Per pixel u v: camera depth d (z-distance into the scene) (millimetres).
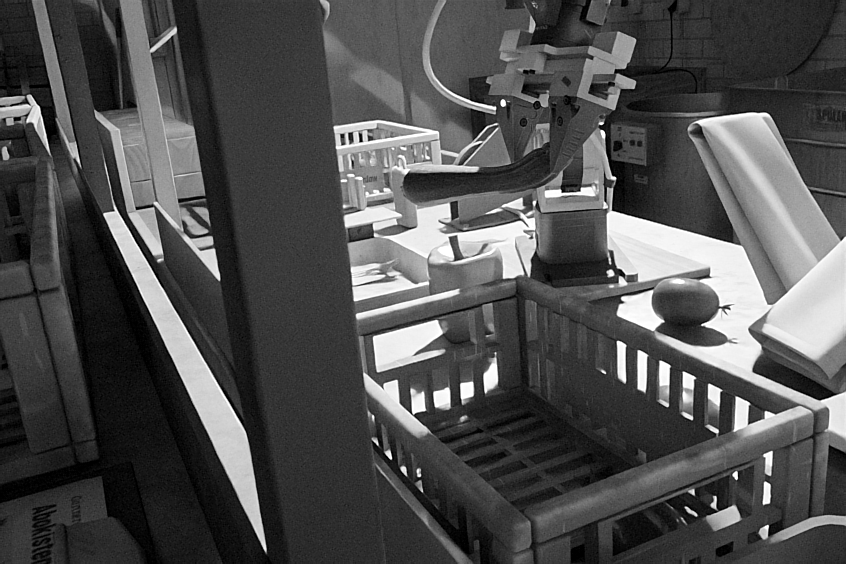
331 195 206
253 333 207
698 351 510
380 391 498
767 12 3114
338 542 233
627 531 454
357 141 1795
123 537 355
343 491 229
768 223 806
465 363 818
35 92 4702
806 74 2799
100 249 907
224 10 184
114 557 341
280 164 198
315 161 202
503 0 4202
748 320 856
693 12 3561
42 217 491
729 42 3297
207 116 194
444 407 684
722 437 411
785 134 2493
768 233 805
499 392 701
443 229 1329
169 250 1177
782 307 738
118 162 1656
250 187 197
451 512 442
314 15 193
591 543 389
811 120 2394
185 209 1673
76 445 421
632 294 960
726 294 934
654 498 394
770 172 852
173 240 1106
